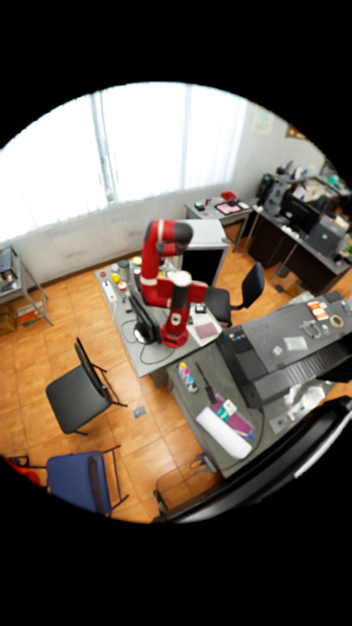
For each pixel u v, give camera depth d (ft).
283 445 3.359
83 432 5.049
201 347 4.740
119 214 7.660
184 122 5.762
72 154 5.110
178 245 3.448
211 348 4.368
